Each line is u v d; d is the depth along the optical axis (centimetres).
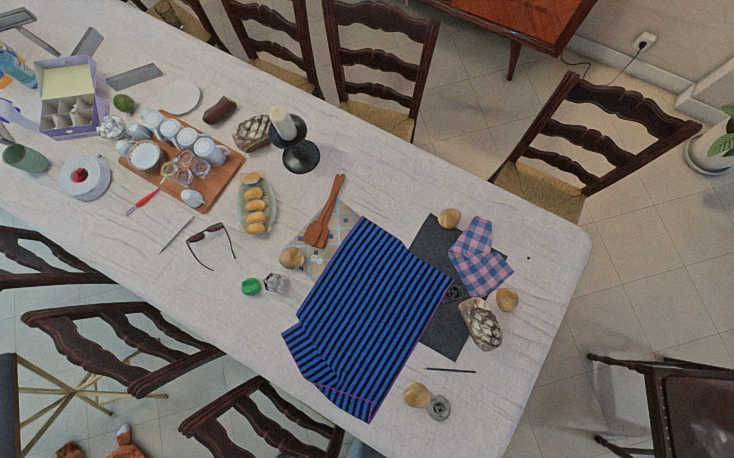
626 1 178.1
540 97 208.7
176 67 130.8
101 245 113.6
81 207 118.2
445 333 104.6
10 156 115.5
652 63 199.0
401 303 106.8
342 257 110.9
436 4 188.0
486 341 95.1
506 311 101.7
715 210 188.8
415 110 150.4
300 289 109.5
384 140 118.7
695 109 197.6
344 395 99.4
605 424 165.5
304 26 130.9
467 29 222.0
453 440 97.8
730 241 184.5
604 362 158.1
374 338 105.0
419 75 129.8
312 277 110.0
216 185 116.7
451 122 206.5
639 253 184.5
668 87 205.3
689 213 188.8
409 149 117.4
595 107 206.0
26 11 134.2
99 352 94.0
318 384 98.5
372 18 116.3
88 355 90.9
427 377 102.1
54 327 93.3
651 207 190.3
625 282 181.1
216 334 104.8
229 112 123.0
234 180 119.2
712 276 180.5
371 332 105.4
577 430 165.2
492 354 102.9
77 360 87.5
